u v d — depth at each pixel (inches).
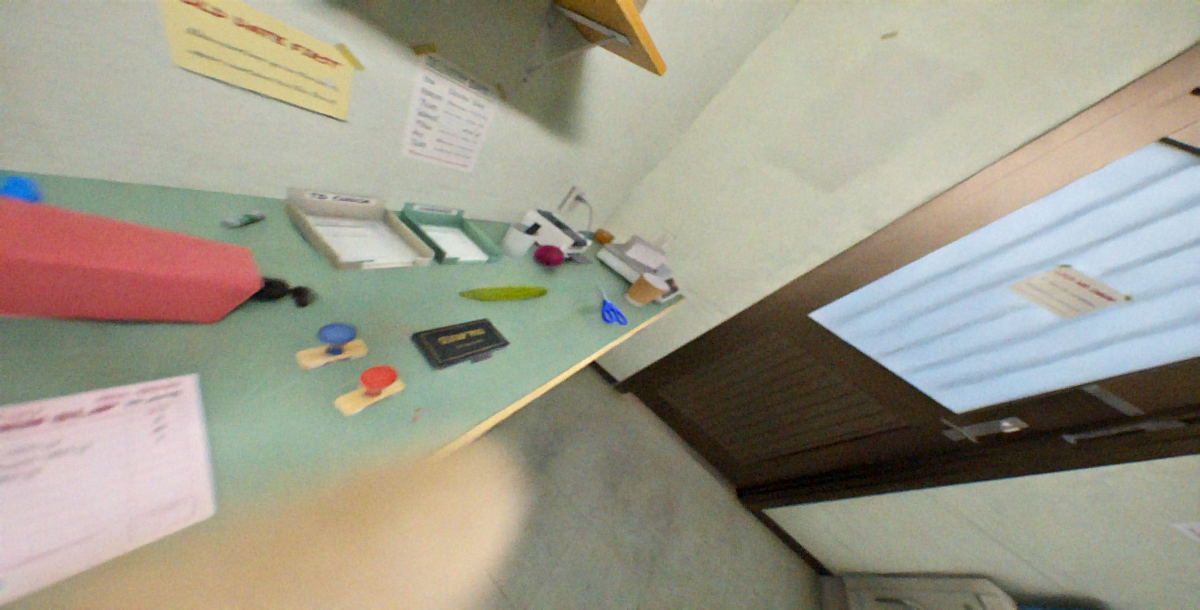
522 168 28.15
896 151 30.52
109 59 10.85
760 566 43.98
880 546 42.21
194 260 9.31
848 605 41.46
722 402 51.76
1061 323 29.68
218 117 13.69
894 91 29.44
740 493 53.02
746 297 42.32
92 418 7.54
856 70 30.41
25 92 10.44
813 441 45.49
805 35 31.66
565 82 22.93
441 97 18.57
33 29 9.61
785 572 45.34
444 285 18.89
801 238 36.91
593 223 48.63
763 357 45.91
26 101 10.60
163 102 12.40
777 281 39.66
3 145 11.07
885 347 37.67
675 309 48.72
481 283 21.14
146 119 12.52
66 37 10.04
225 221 13.96
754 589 40.58
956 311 33.38
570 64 21.88
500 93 20.59
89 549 6.13
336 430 9.91
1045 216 28.38
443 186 24.53
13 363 7.62
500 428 40.92
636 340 54.64
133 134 12.66
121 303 8.44
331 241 16.77
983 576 36.79
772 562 45.62
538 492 36.61
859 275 36.52
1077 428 30.31
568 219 42.33
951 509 36.59
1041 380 31.46
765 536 49.08
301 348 11.46
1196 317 25.69
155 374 8.80
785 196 36.56
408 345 13.97
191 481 7.51
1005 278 30.79
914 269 34.23
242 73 12.93
